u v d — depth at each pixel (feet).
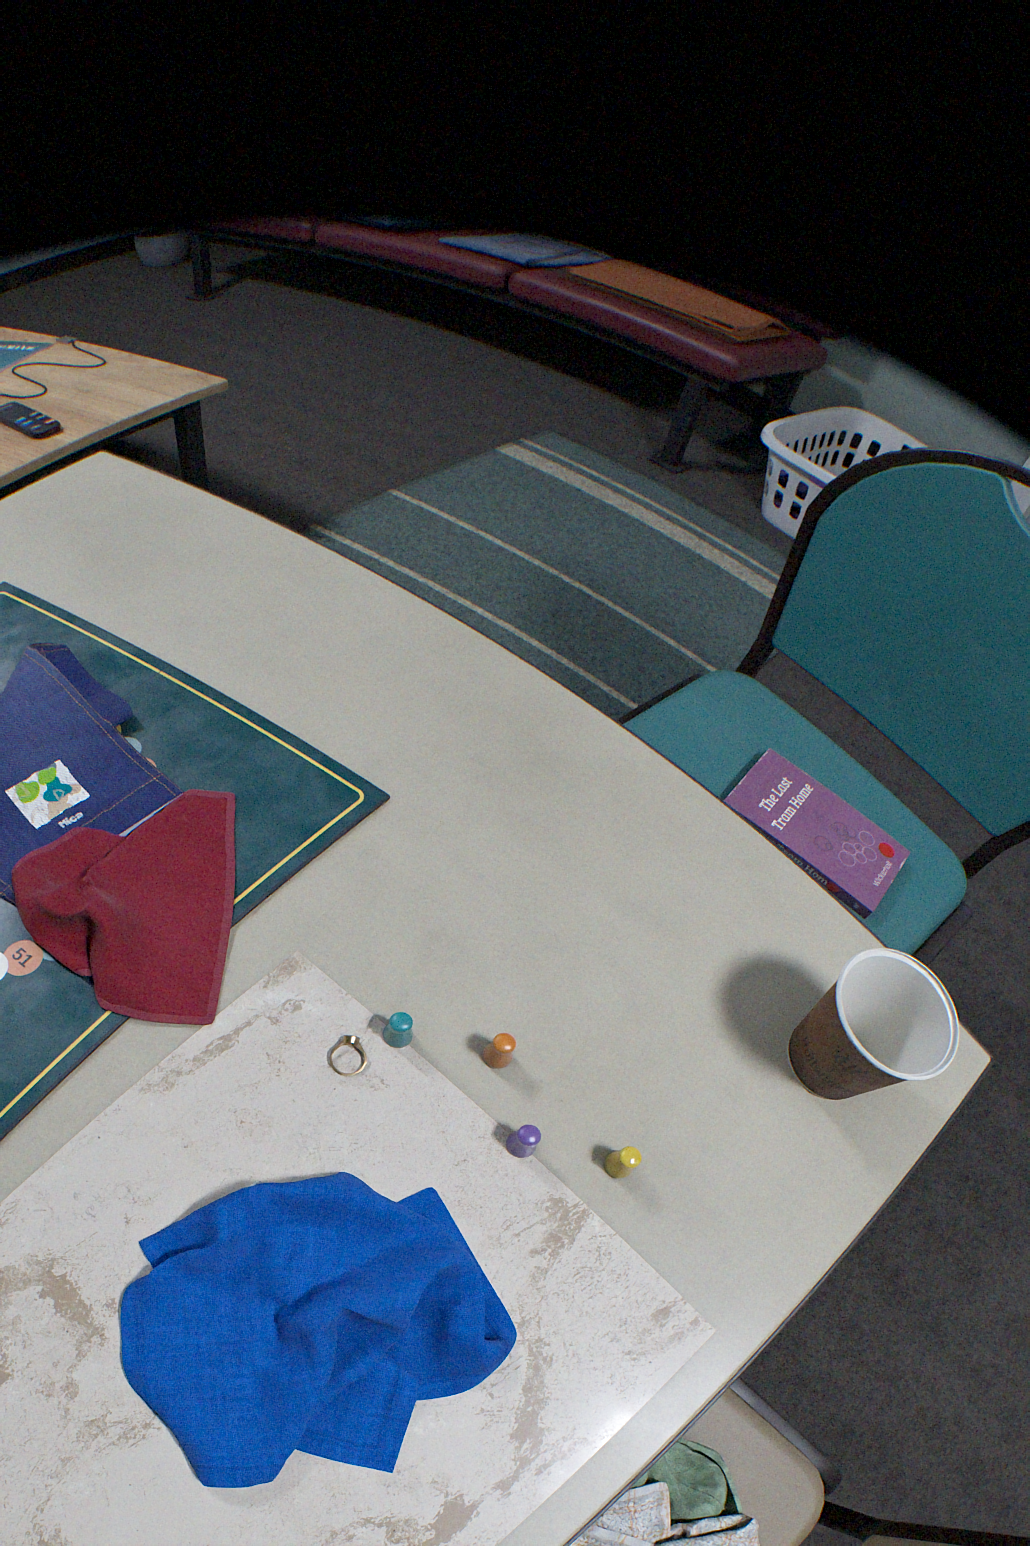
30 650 1.716
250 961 1.784
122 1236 1.706
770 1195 1.734
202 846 1.798
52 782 1.789
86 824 1.804
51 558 1.953
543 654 4.613
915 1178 4.236
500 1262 1.706
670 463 4.951
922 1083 1.772
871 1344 4.122
